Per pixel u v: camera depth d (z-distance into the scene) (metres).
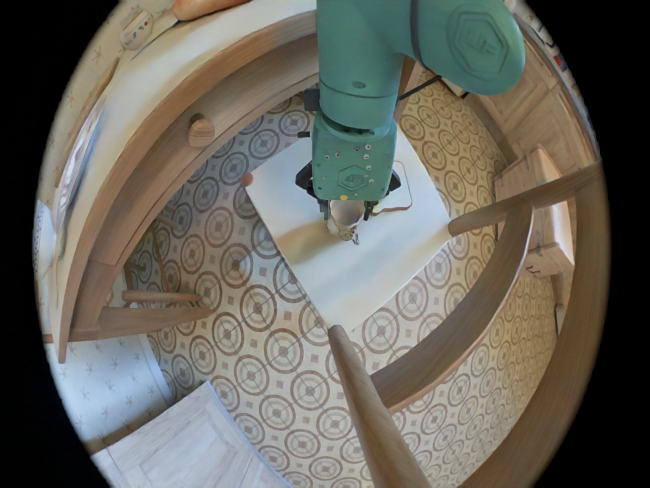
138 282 0.797
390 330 0.780
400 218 0.378
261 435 0.691
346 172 0.209
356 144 0.175
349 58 0.099
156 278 0.804
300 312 0.792
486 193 0.895
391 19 0.064
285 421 0.709
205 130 0.154
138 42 0.128
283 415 0.714
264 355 0.761
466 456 0.619
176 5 0.083
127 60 0.136
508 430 0.609
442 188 0.889
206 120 0.151
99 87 0.110
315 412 0.719
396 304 0.798
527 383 0.669
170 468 0.224
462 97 1.036
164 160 0.163
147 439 0.224
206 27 0.111
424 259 0.365
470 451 0.624
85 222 0.077
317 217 0.377
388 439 0.081
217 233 0.844
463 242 0.843
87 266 0.119
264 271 0.818
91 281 0.135
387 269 0.361
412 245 0.369
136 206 0.164
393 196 0.371
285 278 0.814
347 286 0.356
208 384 0.715
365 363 0.758
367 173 0.207
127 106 0.096
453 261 0.827
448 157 0.924
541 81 0.289
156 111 0.092
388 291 0.355
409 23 0.060
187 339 0.760
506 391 0.684
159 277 0.806
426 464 0.639
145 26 0.112
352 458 0.671
